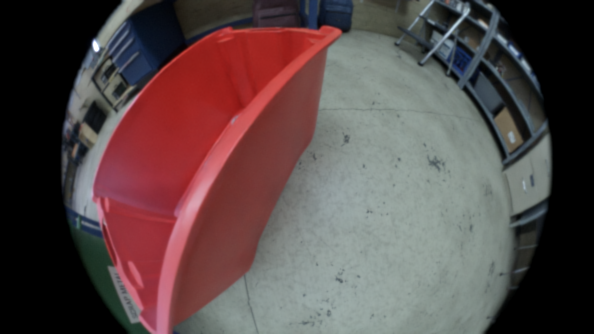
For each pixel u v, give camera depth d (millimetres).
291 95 191
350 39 969
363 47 898
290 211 409
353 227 389
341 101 593
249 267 320
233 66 387
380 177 452
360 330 239
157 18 339
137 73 513
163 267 59
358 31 1132
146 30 308
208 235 118
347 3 743
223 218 142
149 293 61
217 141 499
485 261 242
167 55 703
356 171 461
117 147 146
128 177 192
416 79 747
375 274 326
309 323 262
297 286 318
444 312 195
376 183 444
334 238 377
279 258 353
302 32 257
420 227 377
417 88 694
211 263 134
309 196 428
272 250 361
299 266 344
